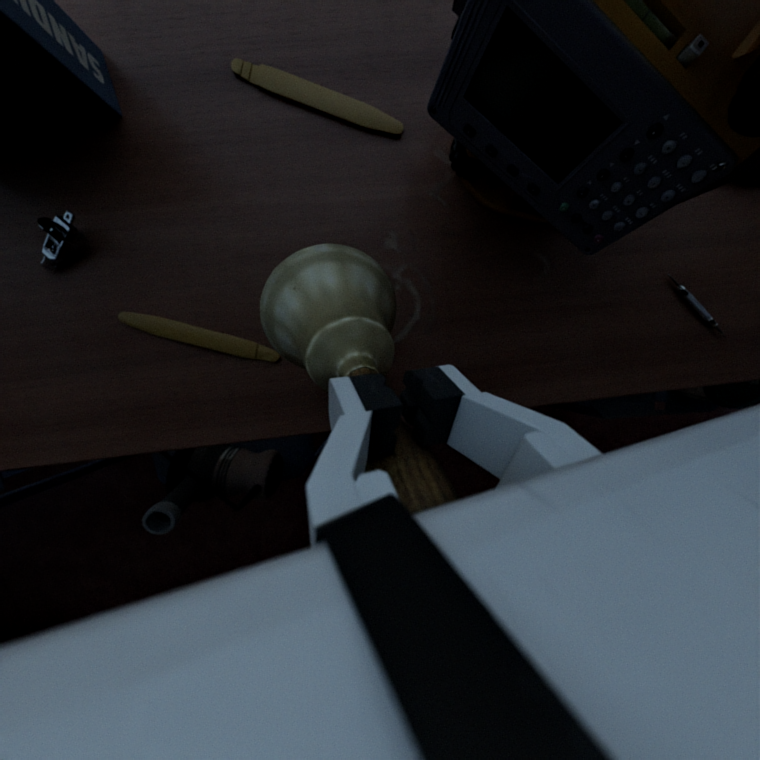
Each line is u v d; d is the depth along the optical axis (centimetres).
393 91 21.1
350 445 5.5
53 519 137.0
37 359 23.1
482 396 7.5
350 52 20.6
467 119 14.5
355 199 22.2
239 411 24.6
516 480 6.5
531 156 14.4
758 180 22.8
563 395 25.9
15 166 20.7
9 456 24.3
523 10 10.7
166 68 20.2
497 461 7.5
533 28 10.9
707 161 11.4
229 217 22.0
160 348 23.4
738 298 25.1
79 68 17.6
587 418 141.7
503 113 13.6
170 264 22.4
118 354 23.3
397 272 23.3
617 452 5.1
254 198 21.9
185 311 23.0
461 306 24.0
